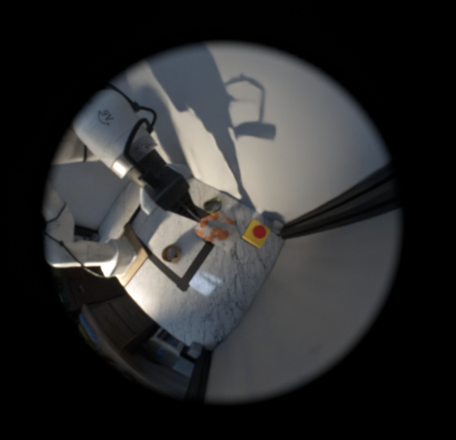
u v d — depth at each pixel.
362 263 0.065
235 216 0.365
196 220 0.260
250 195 0.313
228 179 0.305
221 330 0.250
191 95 0.108
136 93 0.110
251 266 0.314
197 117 0.152
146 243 0.340
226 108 0.116
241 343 0.173
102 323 0.273
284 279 0.219
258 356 0.106
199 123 0.164
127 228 0.347
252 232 0.293
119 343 0.249
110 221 0.372
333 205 0.129
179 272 0.311
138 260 0.310
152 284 0.296
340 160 0.083
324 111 0.052
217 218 0.361
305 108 0.064
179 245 0.338
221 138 0.179
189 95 0.109
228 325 0.255
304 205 0.207
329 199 0.146
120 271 0.266
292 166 0.148
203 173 0.346
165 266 0.316
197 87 0.092
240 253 0.327
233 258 0.323
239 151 0.191
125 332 0.344
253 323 0.200
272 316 0.162
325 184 0.130
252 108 0.101
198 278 0.305
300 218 0.230
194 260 0.322
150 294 0.284
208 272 0.311
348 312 0.051
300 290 0.151
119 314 0.431
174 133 0.225
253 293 0.287
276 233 0.332
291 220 0.289
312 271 0.149
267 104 0.085
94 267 0.656
